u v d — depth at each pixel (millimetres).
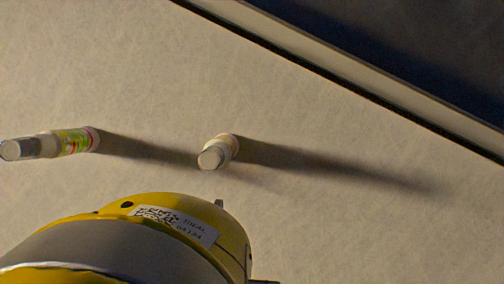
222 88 346
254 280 115
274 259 365
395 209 355
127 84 349
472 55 335
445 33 334
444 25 333
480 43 334
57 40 346
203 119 350
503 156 351
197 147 354
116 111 352
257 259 365
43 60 349
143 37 343
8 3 344
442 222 355
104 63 347
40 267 66
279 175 354
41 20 344
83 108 353
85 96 352
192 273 77
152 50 344
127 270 67
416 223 356
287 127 349
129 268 68
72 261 66
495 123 342
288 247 363
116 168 359
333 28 336
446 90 340
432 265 360
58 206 366
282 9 336
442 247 358
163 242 80
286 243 362
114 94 350
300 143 350
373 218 356
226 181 357
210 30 340
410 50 337
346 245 361
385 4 332
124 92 350
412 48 336
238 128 350
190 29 341
